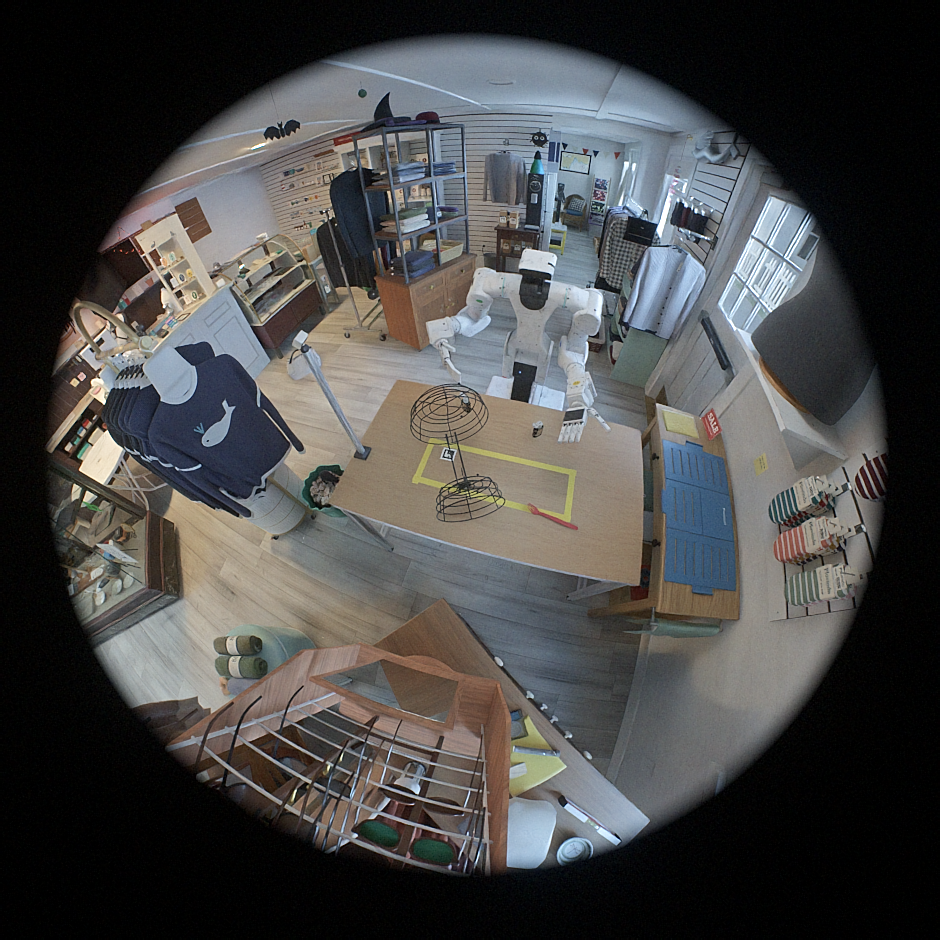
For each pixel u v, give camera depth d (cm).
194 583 155.0
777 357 52.0
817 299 36.6
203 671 120.7
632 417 222.7
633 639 135.9
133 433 64.8
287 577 163.0
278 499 151.0
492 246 347.2
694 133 111.9
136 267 182.1
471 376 251.9
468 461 113.8
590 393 101.5
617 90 77.5
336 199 151.8
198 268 165.6
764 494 78.1
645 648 126.0
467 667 63.0
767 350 55.1
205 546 171.8
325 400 245.6
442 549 173.4
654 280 147.6
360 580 163.5
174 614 139.5
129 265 172.8
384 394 244.9
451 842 39.4
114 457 135.5
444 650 65.6
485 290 104.7
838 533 37.8
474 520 100.9
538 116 184.3
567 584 158.1
